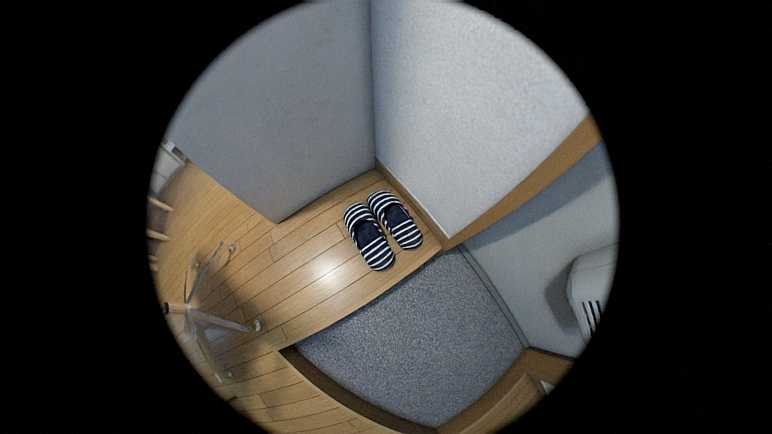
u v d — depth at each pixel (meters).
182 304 0.207
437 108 0.223
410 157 0.400
